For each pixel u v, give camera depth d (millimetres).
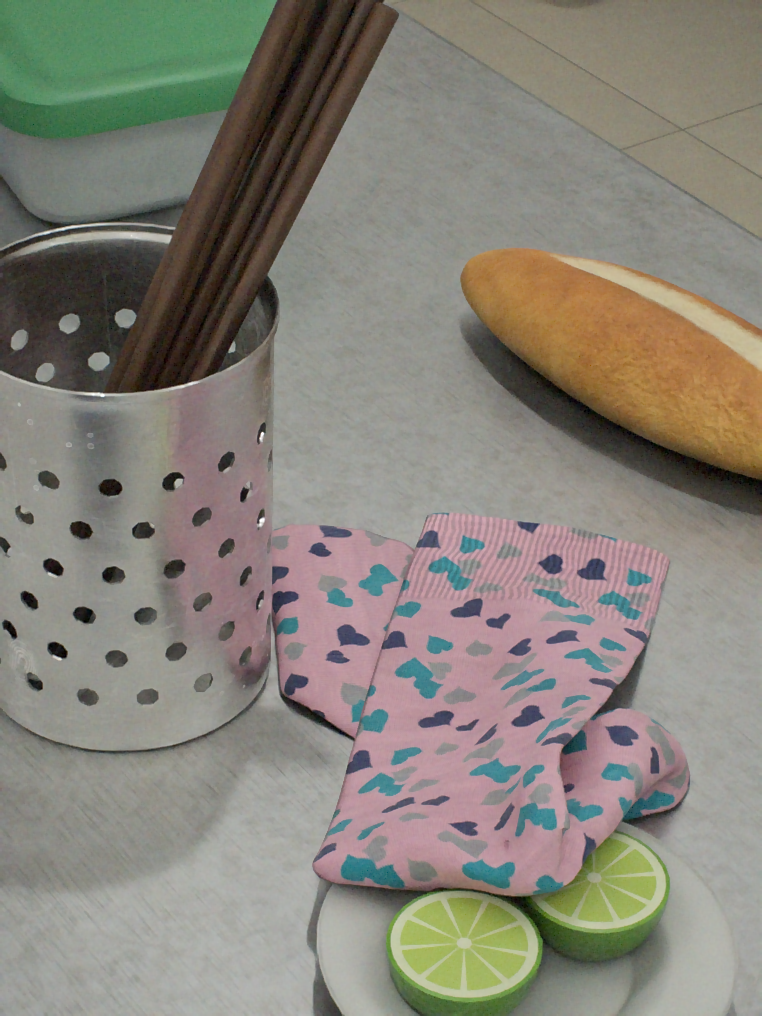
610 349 925
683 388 910
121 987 717
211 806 777
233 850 762
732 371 908
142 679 778
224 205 765
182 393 722
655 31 2873
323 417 947
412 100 1152
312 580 856
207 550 761
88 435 726
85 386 822
